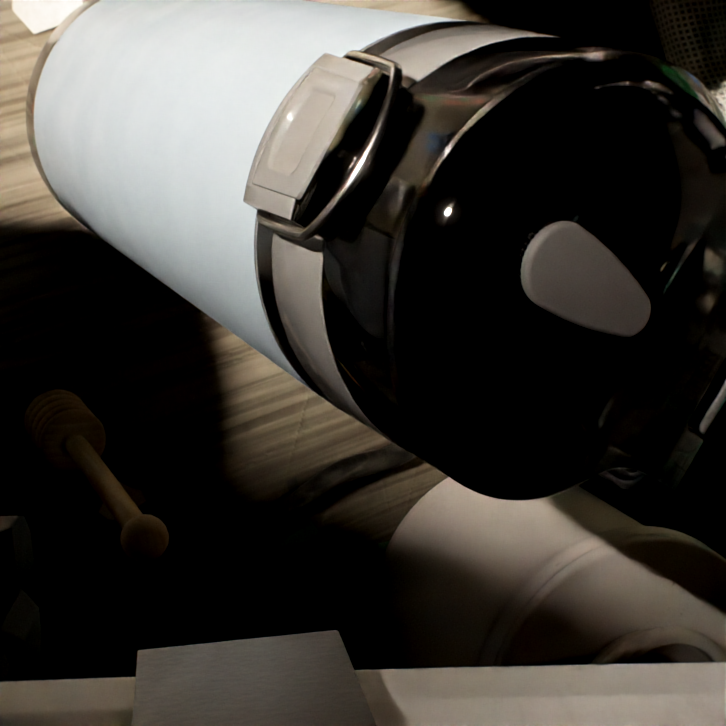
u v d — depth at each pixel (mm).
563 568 456
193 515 497
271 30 305
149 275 469
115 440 478
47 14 435
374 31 272
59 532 478
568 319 232
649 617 469
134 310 470
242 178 271
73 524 479
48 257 454
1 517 131
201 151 293
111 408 475
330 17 297
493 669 84
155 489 489
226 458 497
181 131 306
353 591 532
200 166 292
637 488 279
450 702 79
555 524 487
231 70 299
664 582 468
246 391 494
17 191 445
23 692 83
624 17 520
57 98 398
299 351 261
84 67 384
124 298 467
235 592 511
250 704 76
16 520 131
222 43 316
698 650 464
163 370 479
